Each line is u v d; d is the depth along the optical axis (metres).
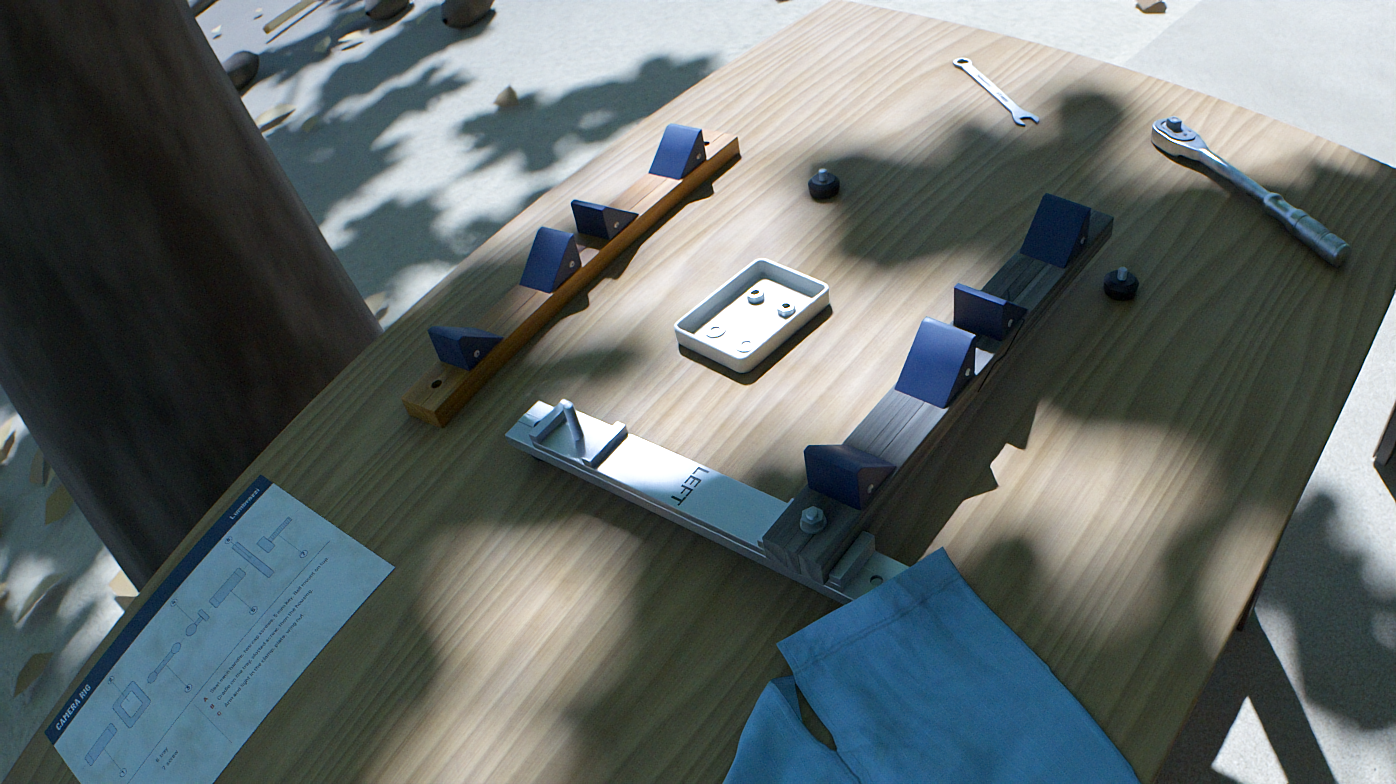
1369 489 1.803
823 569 0.687
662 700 0.707
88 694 0.723
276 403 1.332
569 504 0.784
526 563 0.761
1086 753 0.681
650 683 0.713
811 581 0.715
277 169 1.267
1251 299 0.881
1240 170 0.980
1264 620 1.678
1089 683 0.707
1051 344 0.851
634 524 0.773
